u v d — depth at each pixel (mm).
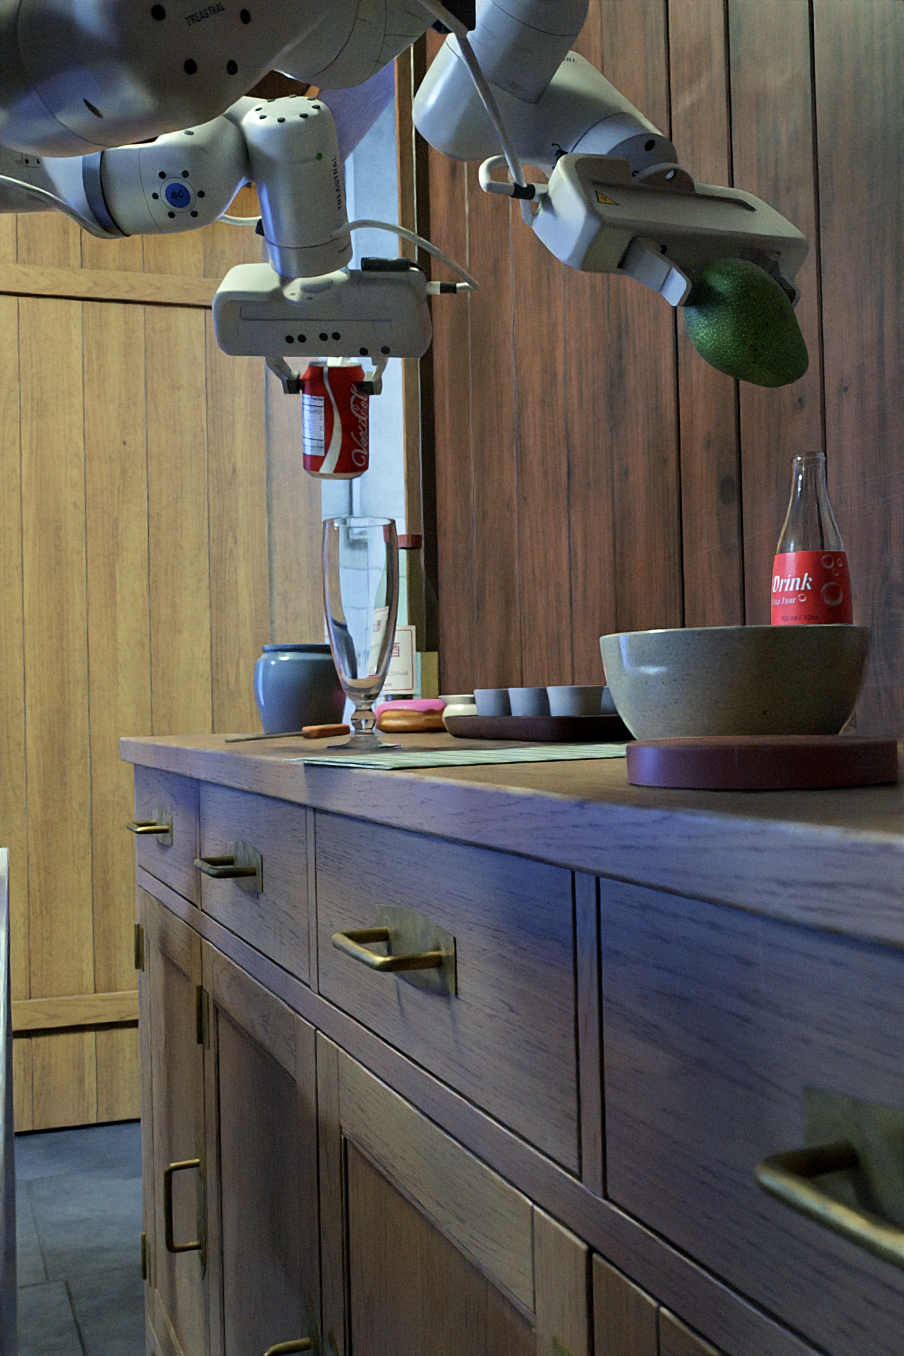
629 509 1413
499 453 1728
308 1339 890
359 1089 782
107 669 2756
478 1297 623
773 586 935
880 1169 351
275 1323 997
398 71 2001
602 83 894
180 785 1316
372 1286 774
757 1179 346
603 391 1463
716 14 1245
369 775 708
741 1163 414
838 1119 367
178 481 2810
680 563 1322
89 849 2737
